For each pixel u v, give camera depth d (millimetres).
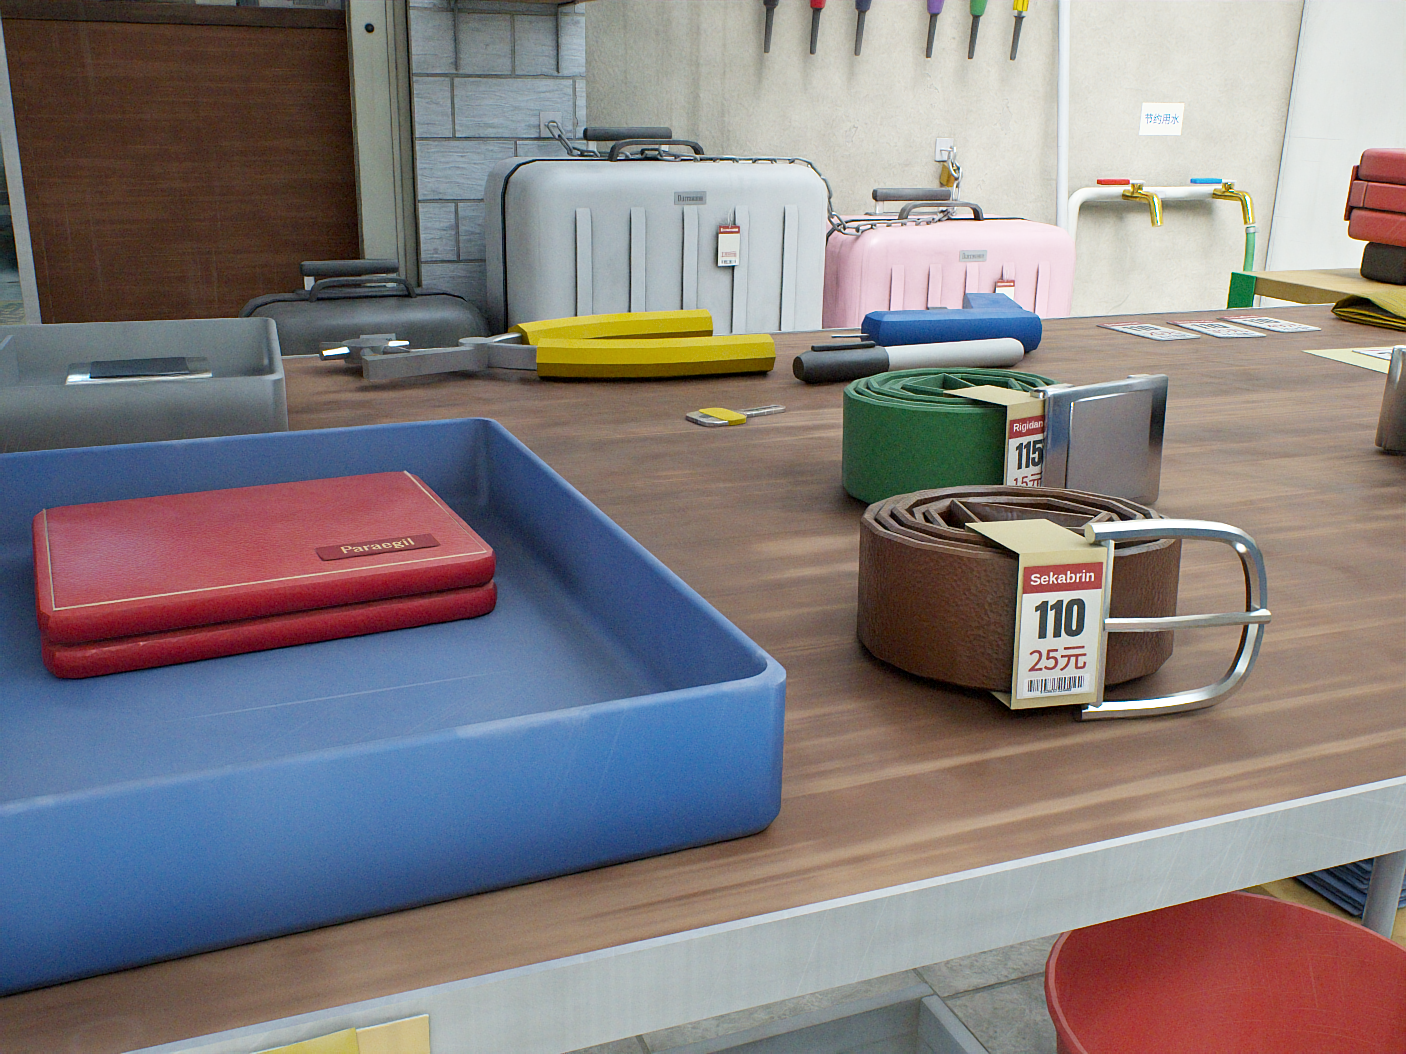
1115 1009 1035
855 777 295
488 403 631
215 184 2149
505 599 381
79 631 320
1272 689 343
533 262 1908
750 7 2259
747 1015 1312
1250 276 1297
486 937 237
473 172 2173
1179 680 347
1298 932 1019
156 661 331
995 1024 1306
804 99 2341
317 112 2173
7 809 209
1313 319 917
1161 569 329
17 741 295
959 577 321
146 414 526
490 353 685
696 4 2224
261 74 2127
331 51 2154
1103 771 299
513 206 1953
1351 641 374
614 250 1936
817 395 661
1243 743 314
